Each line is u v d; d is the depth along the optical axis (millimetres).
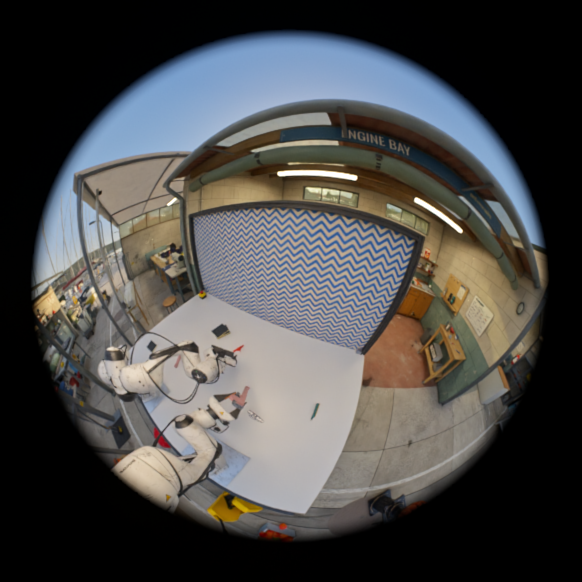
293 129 376
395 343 1812
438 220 1336
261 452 217
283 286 850
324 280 720
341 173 1272
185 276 2205
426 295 1940
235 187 1620
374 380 1272
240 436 289
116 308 1280
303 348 881
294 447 264
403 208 1874
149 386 133
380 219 426
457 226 578
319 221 583
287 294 867
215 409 278
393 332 2064
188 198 1017
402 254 471
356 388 581
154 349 555
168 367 505
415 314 2256
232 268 969
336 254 628
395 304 557
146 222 2820
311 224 606
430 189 251
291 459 188
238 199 1809
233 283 1044
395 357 1544
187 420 134
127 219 1558
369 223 488
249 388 532
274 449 246
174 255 2030
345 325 798
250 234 767
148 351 511
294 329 1002
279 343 906
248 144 528
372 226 488
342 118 161
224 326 931
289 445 276
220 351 491
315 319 872
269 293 927
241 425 356
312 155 478
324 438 307
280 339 938
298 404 519
